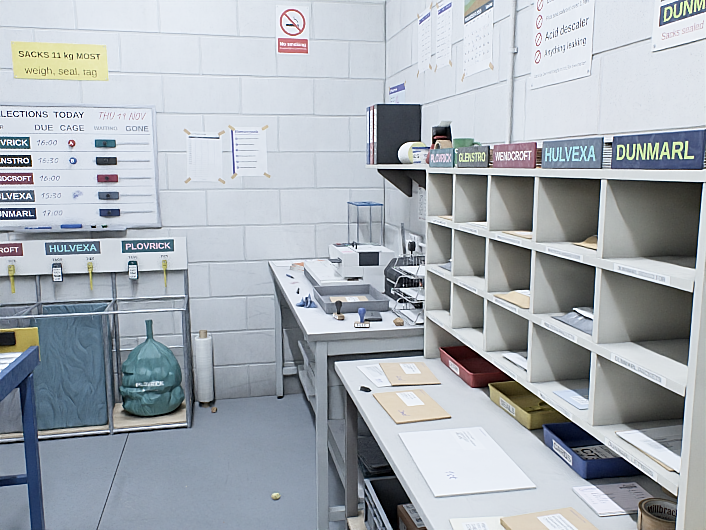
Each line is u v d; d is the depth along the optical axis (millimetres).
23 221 3713
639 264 1160
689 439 1020
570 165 1331
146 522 2725
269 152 3955
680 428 1256
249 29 3818
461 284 1944
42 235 3758
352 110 4016
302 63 3910
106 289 3878
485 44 2533
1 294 3763
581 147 1289
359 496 2497
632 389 1291
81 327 3518
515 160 1573
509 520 1244
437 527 1251
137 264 3831
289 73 3904
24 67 3603
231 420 3797
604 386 1276
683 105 1484
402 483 1460
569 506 1327
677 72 1501
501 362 1697
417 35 3370
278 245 4051
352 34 3945
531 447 1600
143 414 3717
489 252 1748
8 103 3599
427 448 1582
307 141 3988
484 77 2558
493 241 1745
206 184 3904
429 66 3193
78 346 3529
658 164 1068
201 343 3907
